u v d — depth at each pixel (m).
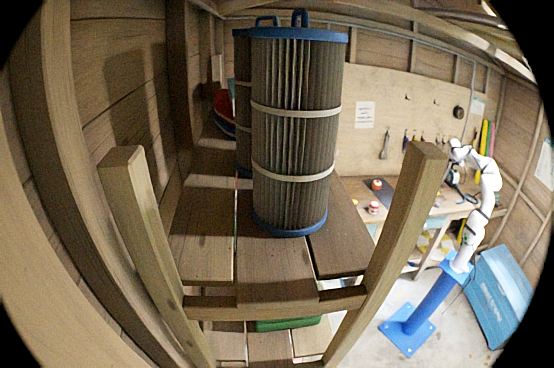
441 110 1.741
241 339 0.577
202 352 0.407
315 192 0.378
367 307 0.352
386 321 1.777
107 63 0.270
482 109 1.730
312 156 0.347
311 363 0.531
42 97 0.119
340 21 1.400
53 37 0.108
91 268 0.209
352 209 0.472
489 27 0.543
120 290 0.229
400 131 1.833
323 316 0.633
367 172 2.013
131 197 0.214
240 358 0.530
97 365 0.122
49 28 0.100
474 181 1.994
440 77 1.648
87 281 0.222
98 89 0.259
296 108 0.313
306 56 0.275
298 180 0.358
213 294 0.693
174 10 0.472
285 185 0.377
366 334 1.712
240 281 0.341
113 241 0.226
